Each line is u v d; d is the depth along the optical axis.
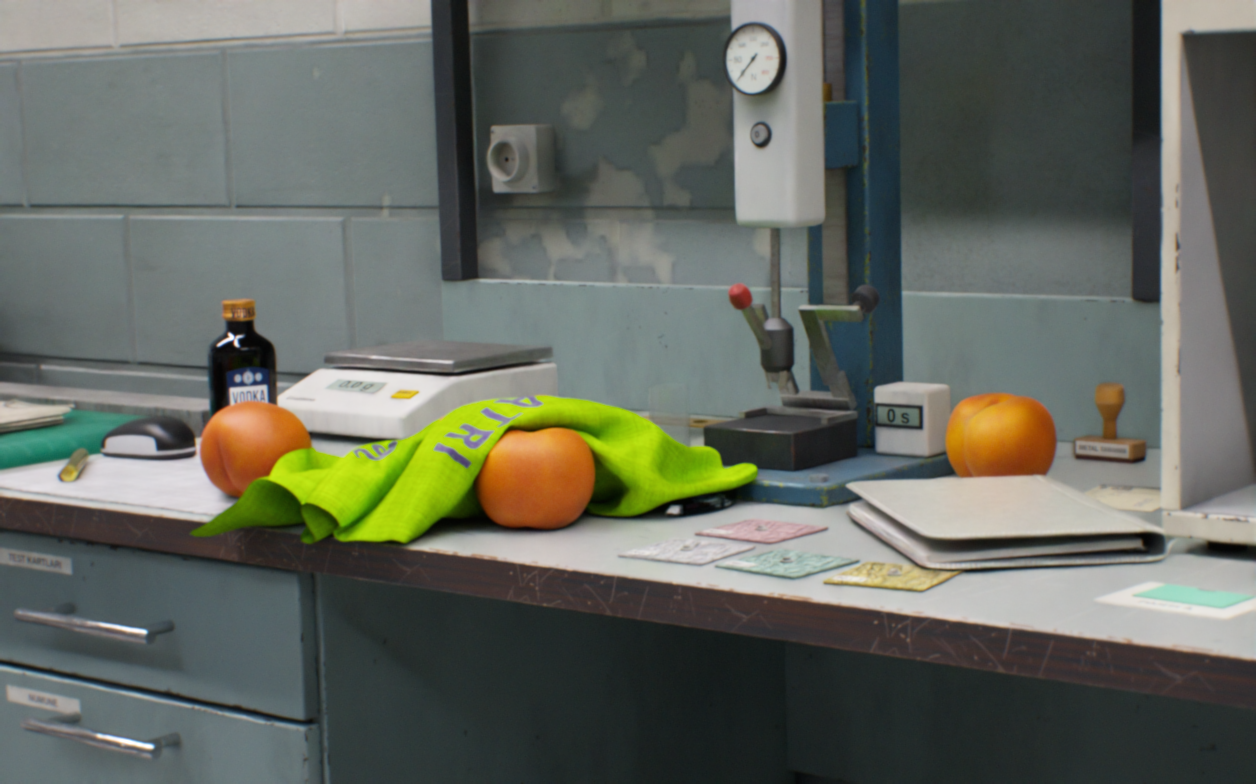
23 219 3.067
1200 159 1.539
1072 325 2.063
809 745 2.286
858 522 1.707
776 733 2.289
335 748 1.810
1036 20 2.099
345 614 1.811
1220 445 1.589
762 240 2.321
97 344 3.001
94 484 1.981
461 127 2.504
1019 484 1.703
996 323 2.111
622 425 1.762
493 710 1.955
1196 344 1.550
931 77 2.174
